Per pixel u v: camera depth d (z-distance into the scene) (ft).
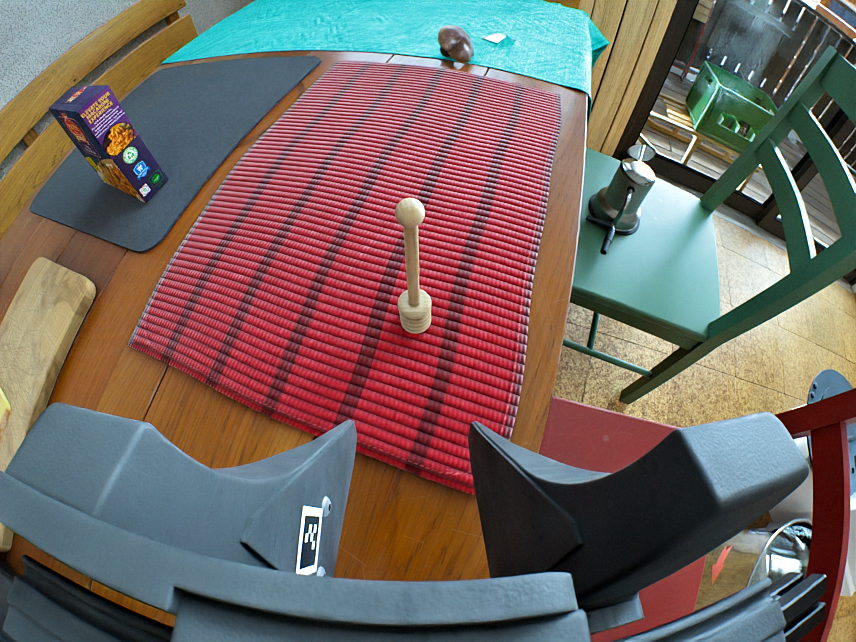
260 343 0.753
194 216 0.945
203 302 0.801
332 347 0.752
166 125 1.195
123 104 1.381
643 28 2.628
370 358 0.741
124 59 2.078
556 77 1.284
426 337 0.762
